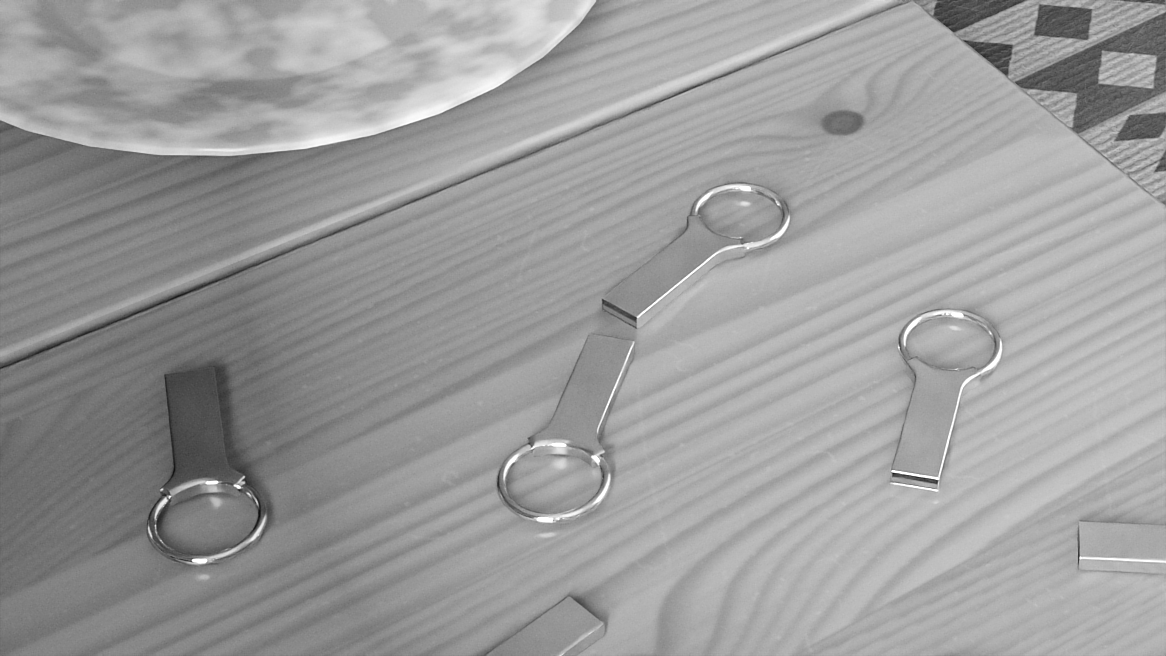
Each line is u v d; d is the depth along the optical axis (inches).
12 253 27.08
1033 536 25.21
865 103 30.02
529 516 24.74
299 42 29.63
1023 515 25.40
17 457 24.96
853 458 25.80
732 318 27.17
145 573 24.02
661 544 24.77
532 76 29.93
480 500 25.01
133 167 28.23
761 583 24.50
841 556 24.83
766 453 25.76
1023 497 25.58
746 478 25.49
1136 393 26.80
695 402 26.21
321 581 24.11
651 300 27.01
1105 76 78.46
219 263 27.21
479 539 24.64
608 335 26.84
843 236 28.27
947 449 25.83
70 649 23.30
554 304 27.12
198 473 24.74
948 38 31.07
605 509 25.04
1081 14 80.74
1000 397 26.60
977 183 29.11
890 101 30.09
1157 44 79.87
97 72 28.76
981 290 27.79
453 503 24.95
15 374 25.78
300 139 27.56
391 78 28.88
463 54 29.17
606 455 25.57
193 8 29.96
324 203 28.02
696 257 27.56
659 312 27.15
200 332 26.42
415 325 26.73
